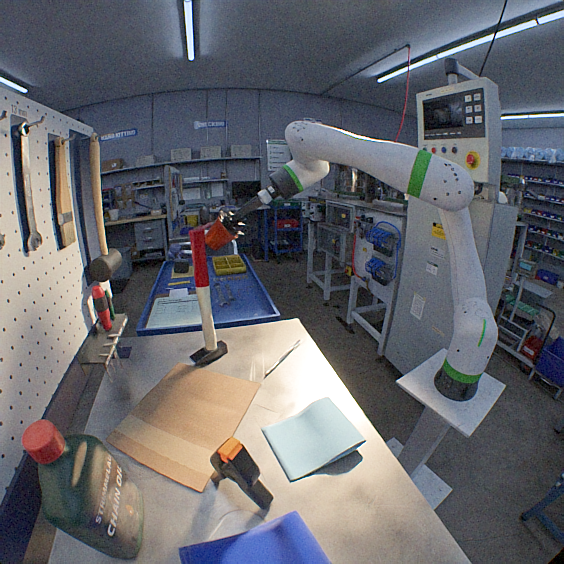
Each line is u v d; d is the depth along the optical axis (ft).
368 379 5.604
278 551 0.658
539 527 1.437
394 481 0.955
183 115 12.071
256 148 13.806
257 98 12.734
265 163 14.241
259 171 14.320
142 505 0.800
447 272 3.853
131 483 0.804
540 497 1.827
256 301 3.483
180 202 7.668
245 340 2.297
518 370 4.784
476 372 1.749
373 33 5.902
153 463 1.059
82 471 0.532
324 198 8.234
